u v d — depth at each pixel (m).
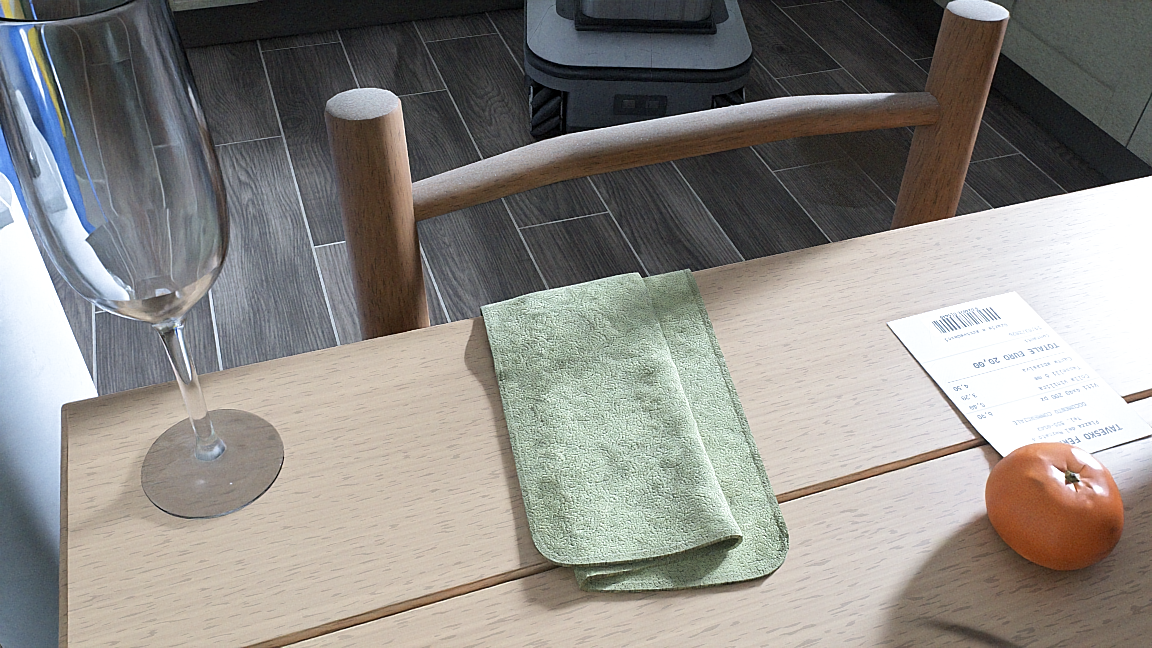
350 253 0.497
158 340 1.539
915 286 0.537
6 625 0.750
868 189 1.918
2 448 0.630
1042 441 0.460
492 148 1.961
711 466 0.432
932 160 0.598
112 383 1.471
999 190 1.936
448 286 1.660
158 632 0.372
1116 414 0.475
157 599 0.382
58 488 0.679
